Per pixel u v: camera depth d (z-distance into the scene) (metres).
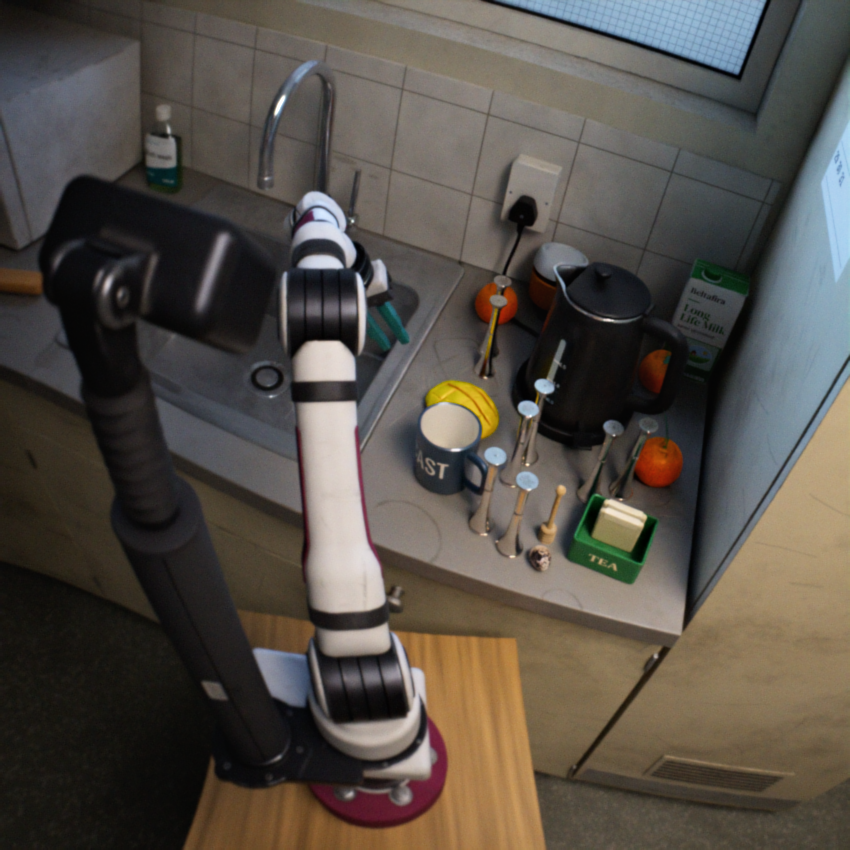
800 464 0.707
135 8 1.054
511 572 0.838
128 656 1.193
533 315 1.238
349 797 0.581
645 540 0.936
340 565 0.479
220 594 0.333
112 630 1.219
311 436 0.494
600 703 1.028
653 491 1.014
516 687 0.812
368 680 0.477
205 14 1.065
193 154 1.216
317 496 0.488
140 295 0.230
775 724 1.051
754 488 0.809
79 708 1.094
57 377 0.768
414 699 0.547
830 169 0.936
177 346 1.102
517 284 1.291
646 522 0.922
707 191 1.176
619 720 1.087
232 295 0.256
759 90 1.176
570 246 1.229
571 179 1.185
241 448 0.828
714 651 0.920
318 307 0.504
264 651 0.571
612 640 0.905
